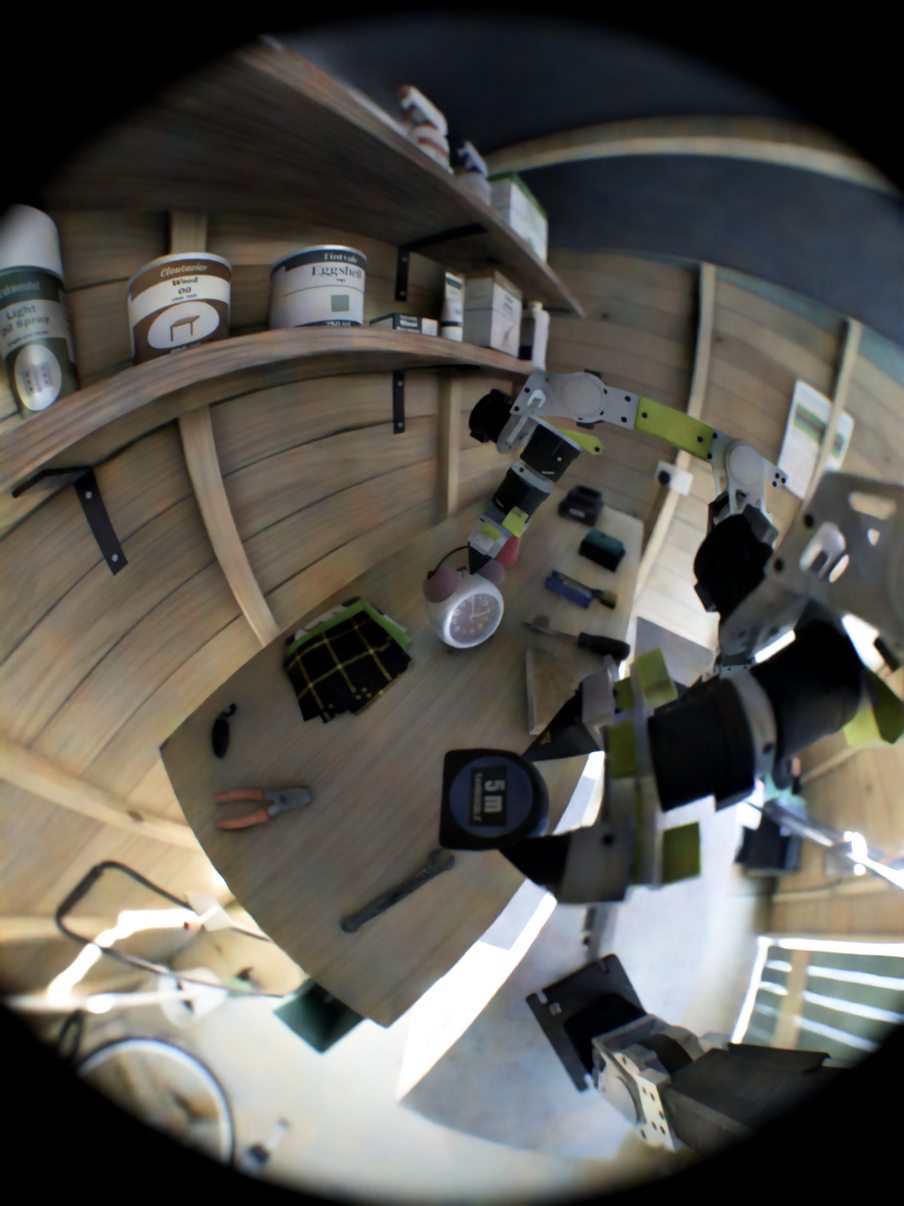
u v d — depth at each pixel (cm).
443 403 60.8
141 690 24.1
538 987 9.8
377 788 29.8
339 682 39.0
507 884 21.2
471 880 21.7
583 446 27.2
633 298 43.8
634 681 15.2
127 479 14.9
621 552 65.2
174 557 26.8
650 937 12.1
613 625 52.2
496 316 34.1
